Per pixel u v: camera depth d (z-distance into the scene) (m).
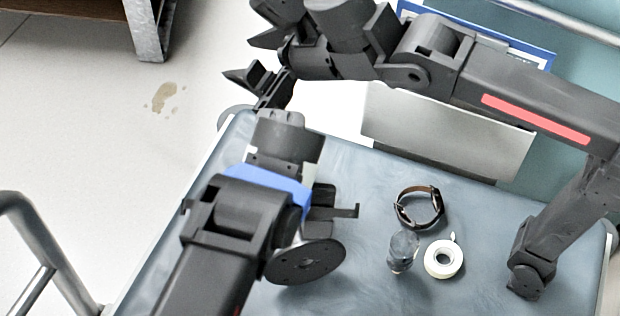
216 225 0.551
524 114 0.740
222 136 1.063
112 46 1.850
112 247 1.585
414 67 0.704
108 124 1.734
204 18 1.994
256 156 0.619
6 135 1.636
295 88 1.972
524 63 0.747
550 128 0.748
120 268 1.567
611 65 1.176
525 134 1.098
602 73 1.194
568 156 1.399
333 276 0.997
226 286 0.527
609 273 1.709
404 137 1.153
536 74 0.744
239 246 0.542
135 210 1.646
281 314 0.945
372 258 1.031
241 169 0.608
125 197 1.654
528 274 0.986
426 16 0.732
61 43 1.806
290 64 0.762
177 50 1.910
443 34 0.724
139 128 1.756
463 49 0.722
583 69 1.193
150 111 1.790
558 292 1.105
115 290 1.539
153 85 1.831
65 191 1.615
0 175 1.585
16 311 0.775
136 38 1.776
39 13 1.665
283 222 0.575
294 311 0.953
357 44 0.713
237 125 1.073
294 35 0.768
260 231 0.552
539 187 1.504
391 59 0.712
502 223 1.138
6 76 1.711
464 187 1.150
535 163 1.435
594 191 0.790
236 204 0.557
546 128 0.750
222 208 0.553
